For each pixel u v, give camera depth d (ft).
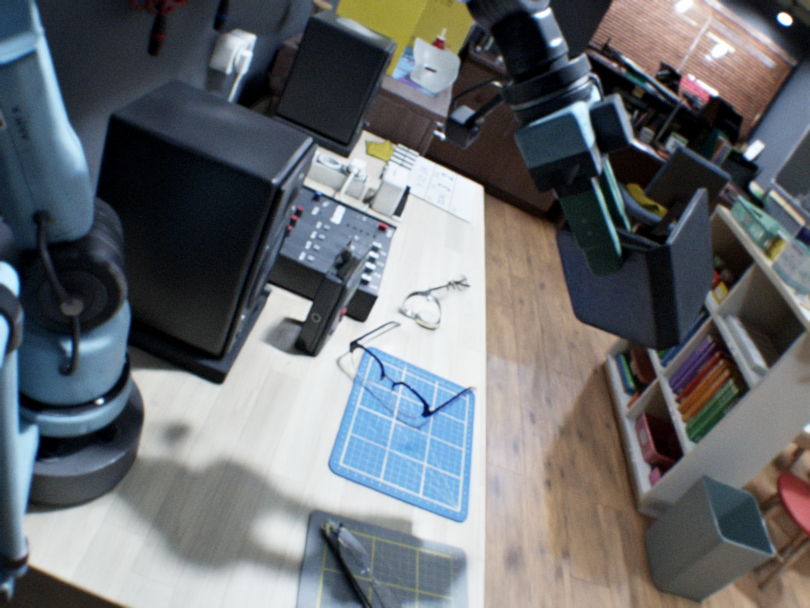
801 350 5.081
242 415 2.149
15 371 0.779
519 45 1.291
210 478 1.887
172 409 2.027
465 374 2.935
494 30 1.343
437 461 2.383
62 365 1.339
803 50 21.757
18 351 1.314
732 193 12.295
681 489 6.253
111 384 1.520
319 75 4.033
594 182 1.356
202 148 1.749
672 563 5.563
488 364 7.525
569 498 6.229
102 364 1.425
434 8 6.390
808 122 20.580
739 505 5.956
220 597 1.595
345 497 2.068
